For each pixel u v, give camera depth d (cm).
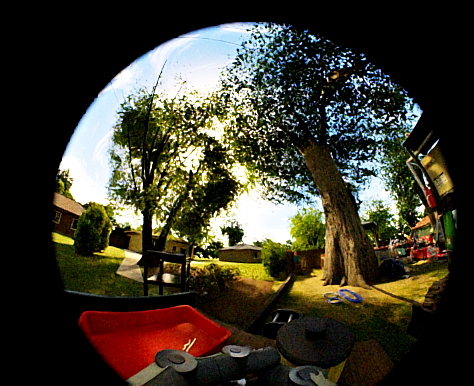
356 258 213.6
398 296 59.2
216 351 11.5
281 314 76.0
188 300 29.8
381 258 389.6
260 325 111.4
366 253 217.1
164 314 17.6
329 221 341.4
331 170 354.4
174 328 15.8
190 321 21.0
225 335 14.8
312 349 5.5
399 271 113.9
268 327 57.0
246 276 523.5
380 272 171.9
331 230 323.8
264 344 15.6
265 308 138.8
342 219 291.6
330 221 336.9
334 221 318.6
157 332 11.7
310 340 7.0
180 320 20.1
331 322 9.1
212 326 18.0
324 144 395.6
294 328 10.0
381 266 189.3
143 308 15.3
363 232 246.5
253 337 18.4
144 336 8.4
